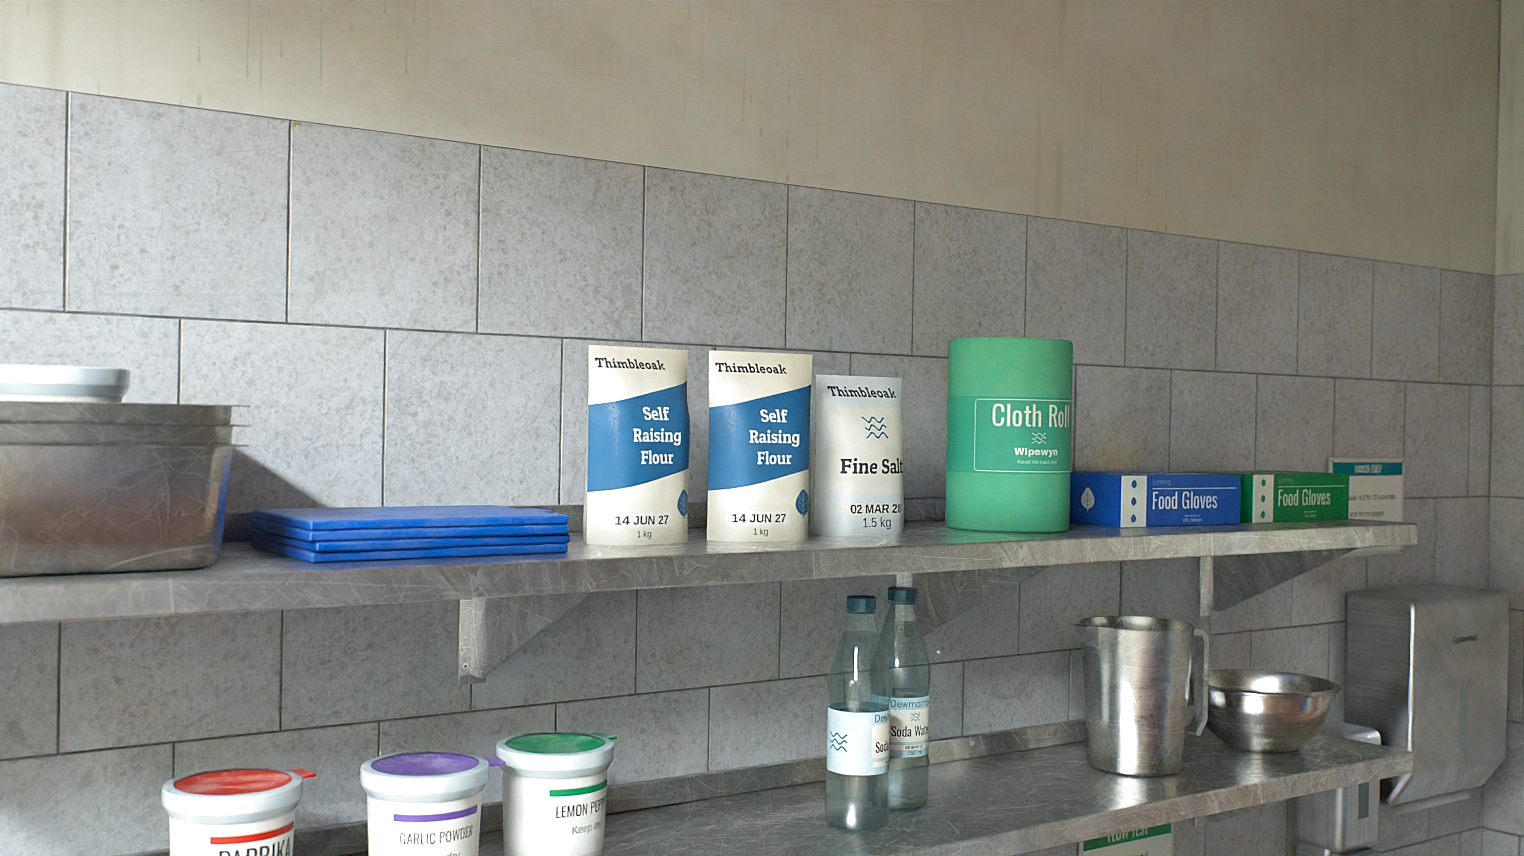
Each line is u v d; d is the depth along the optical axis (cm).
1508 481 275.8
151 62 143.3
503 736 165.2
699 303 178.8
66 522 114.2
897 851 158.8
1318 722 207.8
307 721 152.7
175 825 128.1
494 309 163.7
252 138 148.6
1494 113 278.1
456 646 161.9
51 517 113.6
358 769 155.9
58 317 138.8
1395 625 245.4
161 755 144.7
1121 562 221.9
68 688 139.8
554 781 144.7
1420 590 256.8
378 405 156.4
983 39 204.6
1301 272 245.3
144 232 142.9
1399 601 245.1
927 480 199.9
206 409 119.6
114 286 141.5
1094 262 217.4
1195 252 230.1
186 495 119.1
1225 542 188.4
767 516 159.6
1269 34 239.9
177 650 145.3
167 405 117.8
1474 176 274.6
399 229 157.4
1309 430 247.3
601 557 138.4
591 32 170.3
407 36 157.8
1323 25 248.0
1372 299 256.9
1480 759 254.3
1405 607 244.0
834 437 170.6
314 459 152.7
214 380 146.9
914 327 198.1
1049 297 212.3
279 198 150.2
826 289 189.6
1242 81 236.3
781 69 185.4
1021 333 209.3
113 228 141.4
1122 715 194.4
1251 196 238.0
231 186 147.5
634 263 173.7
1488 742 255.7
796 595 187.8
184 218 145.0
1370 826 242.6
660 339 175.8
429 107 159.4
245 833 127.4
